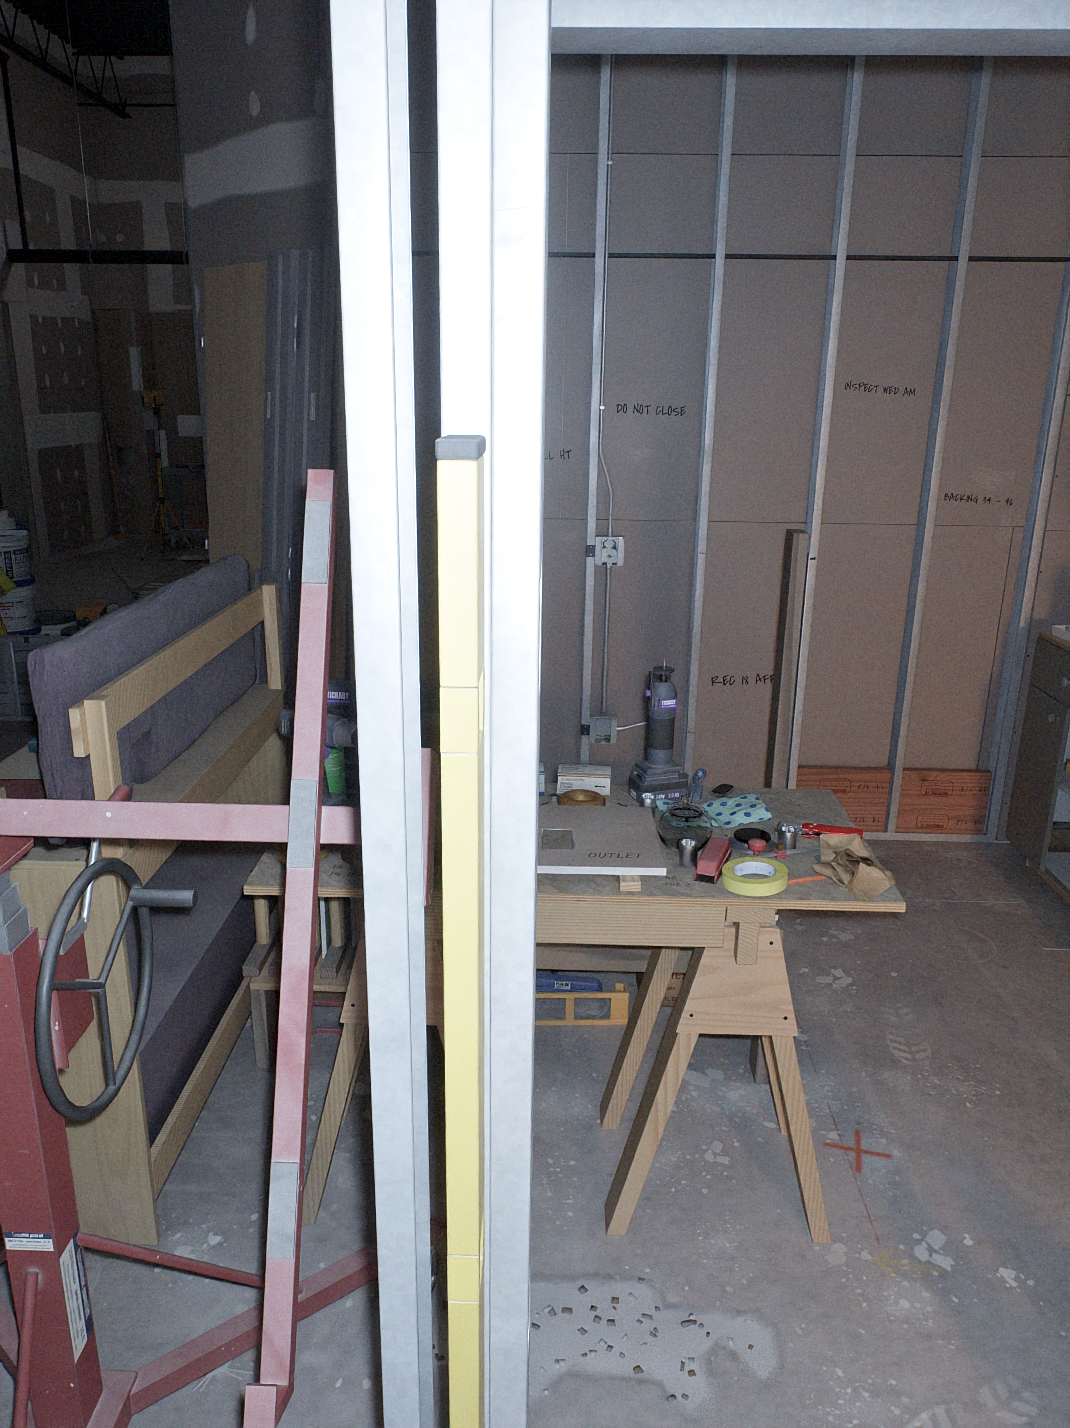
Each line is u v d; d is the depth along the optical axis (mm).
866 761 4216
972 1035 2938
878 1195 2347
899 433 3836
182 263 9453
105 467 12007
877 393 3797
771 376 3792
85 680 1930
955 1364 1942
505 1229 856
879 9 1106
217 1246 2185
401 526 779
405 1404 916
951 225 3625
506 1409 914
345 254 640
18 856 1347
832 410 3820
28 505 10404
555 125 3573
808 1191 2176
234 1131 2522
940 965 3296
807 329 3740
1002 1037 2931
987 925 3548
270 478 3854
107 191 11615
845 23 1110
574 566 4020
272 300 3743
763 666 4113
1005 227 3622
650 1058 2819
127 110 11370
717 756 4231
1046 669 3656
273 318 3723
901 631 4054
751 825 2231
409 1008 798
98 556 10816
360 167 626
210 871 2995
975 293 3687
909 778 4163
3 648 5473
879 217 3625
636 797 2342
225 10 3801
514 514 684
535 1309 2041
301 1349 1955
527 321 648
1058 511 3796
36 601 8565
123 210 11669
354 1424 1815
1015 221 3615
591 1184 2369
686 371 3796
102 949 1980
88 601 8592
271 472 3844
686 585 4028
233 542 4273
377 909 773
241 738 2655
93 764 1890
